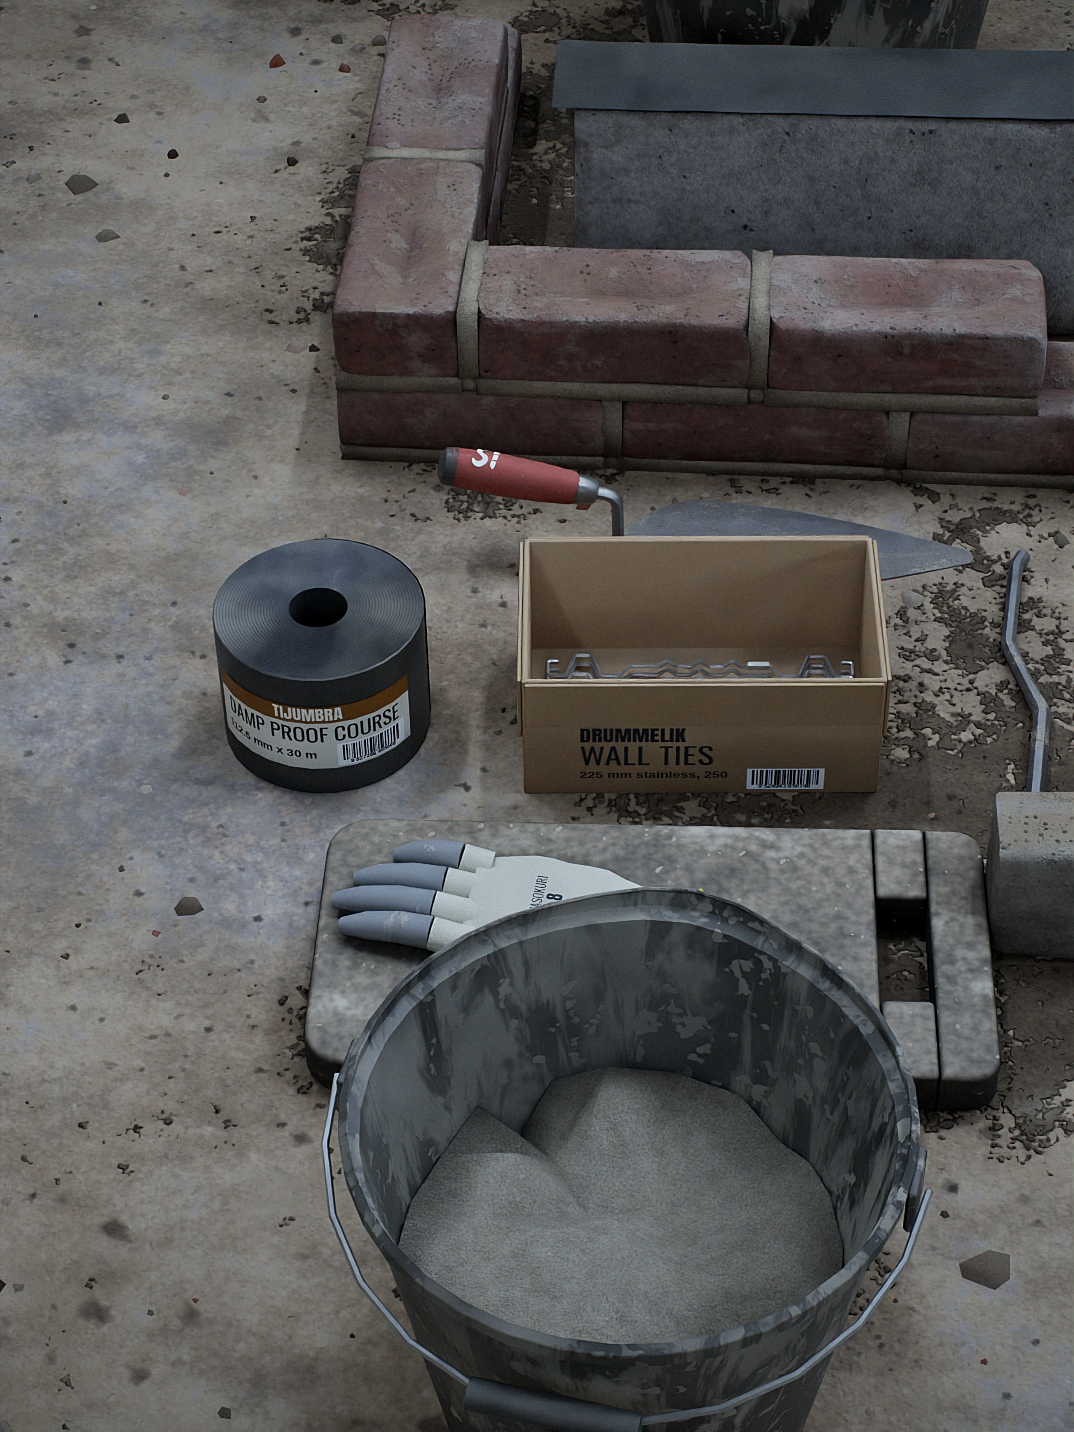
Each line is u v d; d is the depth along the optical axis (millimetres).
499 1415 1515
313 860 2087
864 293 2321
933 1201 1869
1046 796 1980
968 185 2384
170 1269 1841
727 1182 1741
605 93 2372
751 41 2612
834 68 2395
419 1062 1689
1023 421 2321
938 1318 1807
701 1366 1518
